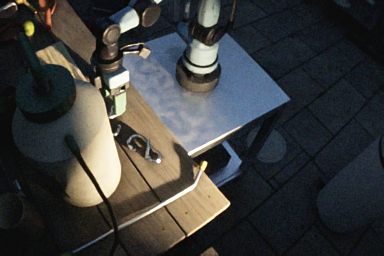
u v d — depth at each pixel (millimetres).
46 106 396
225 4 2580
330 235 1510
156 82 1000
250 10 2575
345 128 1944
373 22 2428
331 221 1465
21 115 431
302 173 1715
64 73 433
